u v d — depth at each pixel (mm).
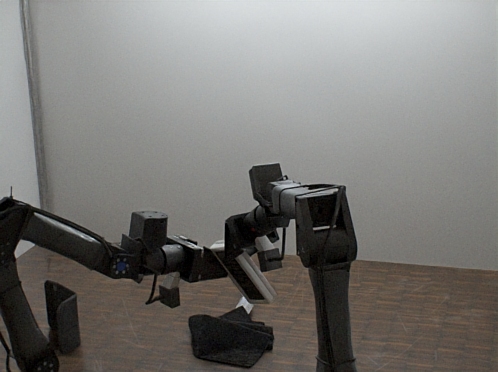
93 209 2880
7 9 2673
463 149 2514
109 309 2423
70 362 2158
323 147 2620
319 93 2579
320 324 1662
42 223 1765
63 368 2132
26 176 2816
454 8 2418
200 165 2739
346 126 2584
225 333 2189
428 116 2515
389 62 2502
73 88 2782
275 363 2118
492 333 2228
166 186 2789
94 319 2370
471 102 2473
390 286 2502
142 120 2749
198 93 2677
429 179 2562
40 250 2844
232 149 2697
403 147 2557
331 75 2555
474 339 2201
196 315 2221
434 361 2106
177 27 2638
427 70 2481
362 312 2356
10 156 2725
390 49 2492
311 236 1629
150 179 2797
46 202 2898
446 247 2604
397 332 2246
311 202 1679
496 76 2438
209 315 2207
